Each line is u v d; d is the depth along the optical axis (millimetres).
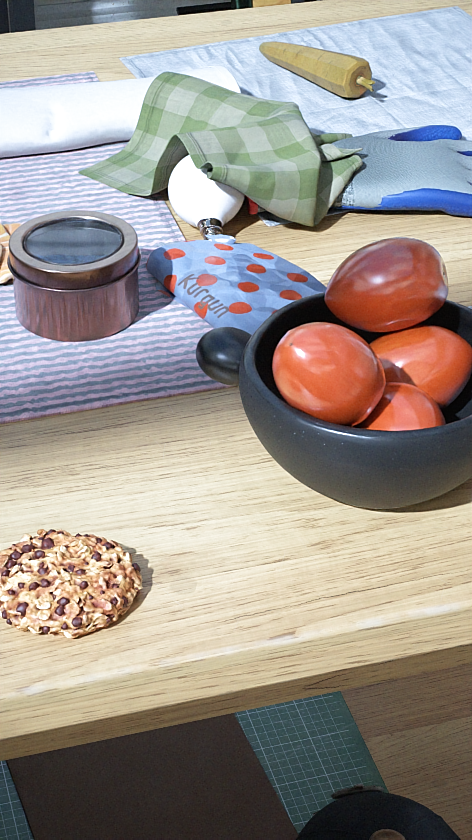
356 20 1415
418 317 855
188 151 1063
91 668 747
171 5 3670
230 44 1367
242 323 964
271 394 810
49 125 1181
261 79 1306
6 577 775
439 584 796
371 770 1556
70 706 748
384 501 817
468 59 1341
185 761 1562
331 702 1631
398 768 1563
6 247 1052
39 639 763
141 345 974
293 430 797
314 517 840
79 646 760
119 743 1581
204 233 1068
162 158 1096
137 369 952
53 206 1122
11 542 823
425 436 783
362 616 777
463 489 860
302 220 1079
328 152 1114
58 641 762
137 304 997
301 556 814
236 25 1405
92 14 3630
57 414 916
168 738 1587
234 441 895
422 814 1281
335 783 1543
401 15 1422
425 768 1563
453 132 1195
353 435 783
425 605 784
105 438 898
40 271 951
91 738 856
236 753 1571
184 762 1561
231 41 1372
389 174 1109
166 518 839
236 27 1401
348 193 1102
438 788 1542
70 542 797
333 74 1262
